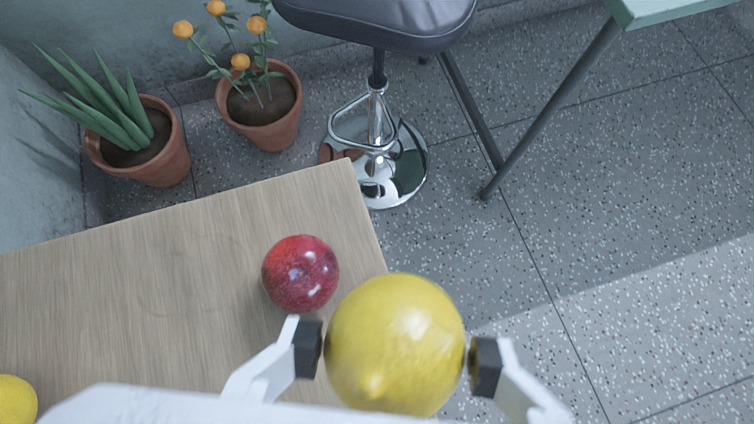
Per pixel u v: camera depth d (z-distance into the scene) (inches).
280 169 49.22
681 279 44.76
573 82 27.22
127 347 13.39
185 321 13.70
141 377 13.06
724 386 40.89
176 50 44.65
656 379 41.07
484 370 5.77
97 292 14.02
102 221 45.44
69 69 42.61
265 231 14.86
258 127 41.63
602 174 49.31
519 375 5.58
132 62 44.29
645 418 39.79
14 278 14.17
